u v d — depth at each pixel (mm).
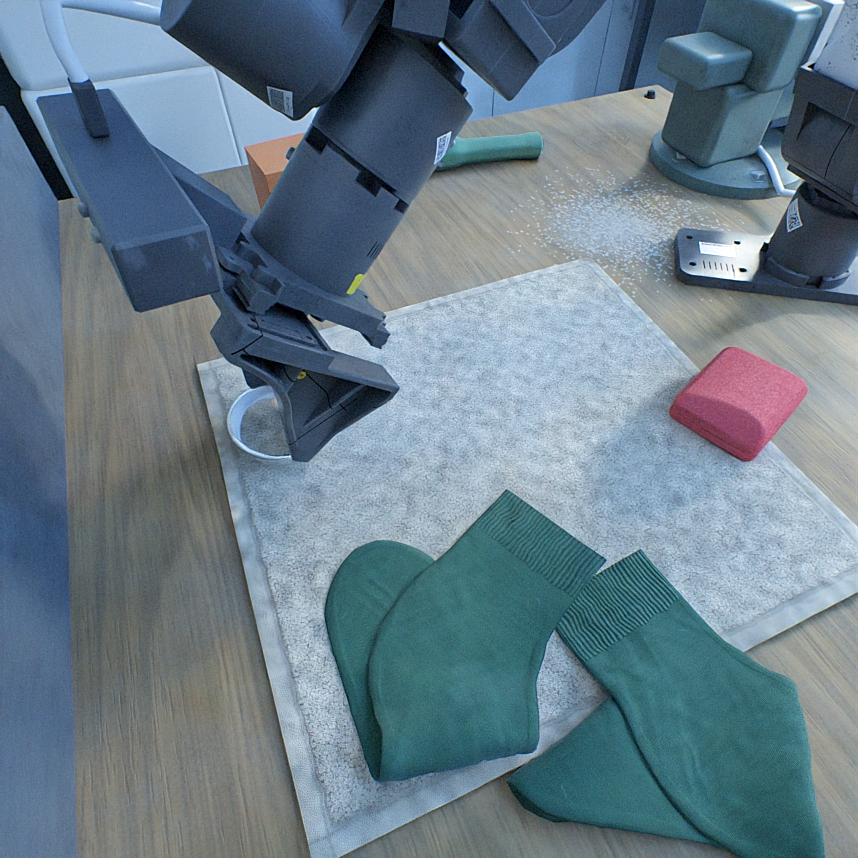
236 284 240
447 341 420
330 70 208
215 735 260
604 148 619
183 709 267
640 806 238
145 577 308
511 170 589
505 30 209
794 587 300
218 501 338
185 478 349
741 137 535
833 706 267
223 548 319
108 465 355
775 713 256
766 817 233
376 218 255
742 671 271
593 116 670
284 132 725
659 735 252
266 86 211
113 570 311
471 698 255
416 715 249
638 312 440
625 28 1805
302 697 267
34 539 283
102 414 381
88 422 377
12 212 410
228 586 305
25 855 202
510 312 441
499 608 291
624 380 395
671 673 267
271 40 195
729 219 530
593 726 250
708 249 482
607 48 1830
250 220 281
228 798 245
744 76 493
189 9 183
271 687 269
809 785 237
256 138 716
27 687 236
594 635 282
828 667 278
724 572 306
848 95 342
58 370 395
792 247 440
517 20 204
